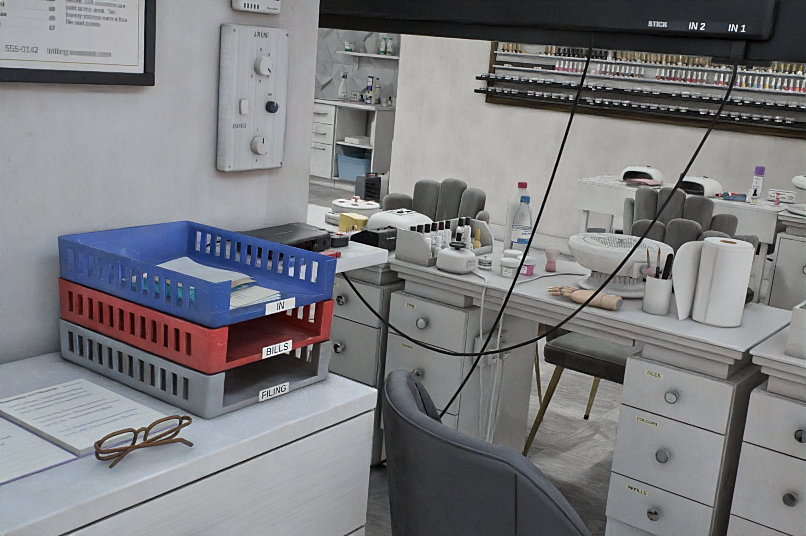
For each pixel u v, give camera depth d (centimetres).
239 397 136.7
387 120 896.5
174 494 115.7
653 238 358.7
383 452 314.2
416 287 298.0
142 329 142.9
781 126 603.0
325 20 213.9
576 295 262.5
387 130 899.6
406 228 299.5
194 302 126.9
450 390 291.4
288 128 185.2
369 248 179.1
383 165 905.6
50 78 139.8
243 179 178.3
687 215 445.7
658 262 262.0
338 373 318.9
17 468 110.5
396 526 156.9
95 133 150.6
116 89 152.1
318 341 144.5
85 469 112.0
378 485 312.2
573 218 700.0
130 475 111.4
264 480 128.7
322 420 135.9
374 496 304.4
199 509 119.7
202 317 126.5
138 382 136.4
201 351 127.2
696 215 443.6
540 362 452.3
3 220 141.2
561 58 687.6
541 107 700.5
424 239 292.0
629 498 259.6
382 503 300.2
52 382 137.7
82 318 142.4
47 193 146.0
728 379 242.9
